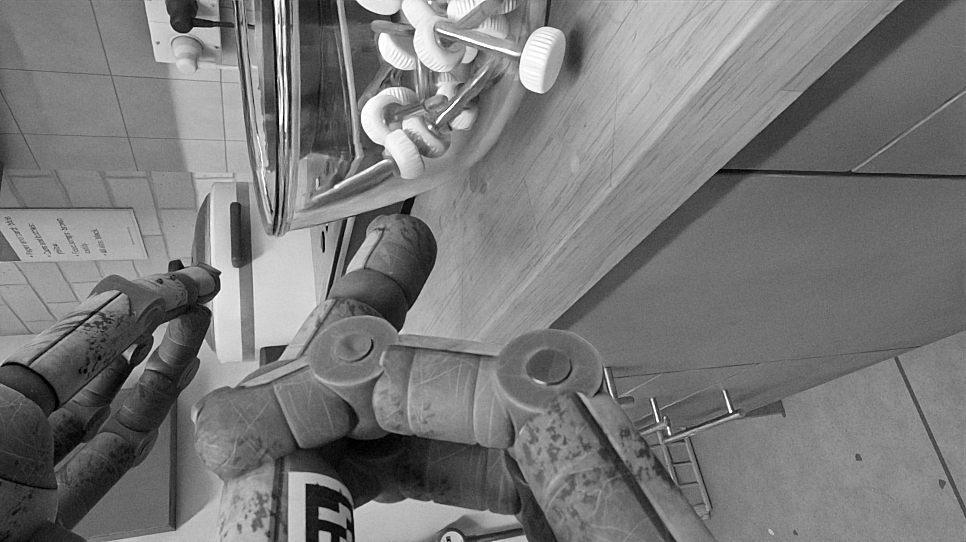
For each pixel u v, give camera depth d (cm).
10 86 93.8
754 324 62.5
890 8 17.5
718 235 40.5
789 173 34.8
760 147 31.3
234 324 82.3
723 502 152.0
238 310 81.6
